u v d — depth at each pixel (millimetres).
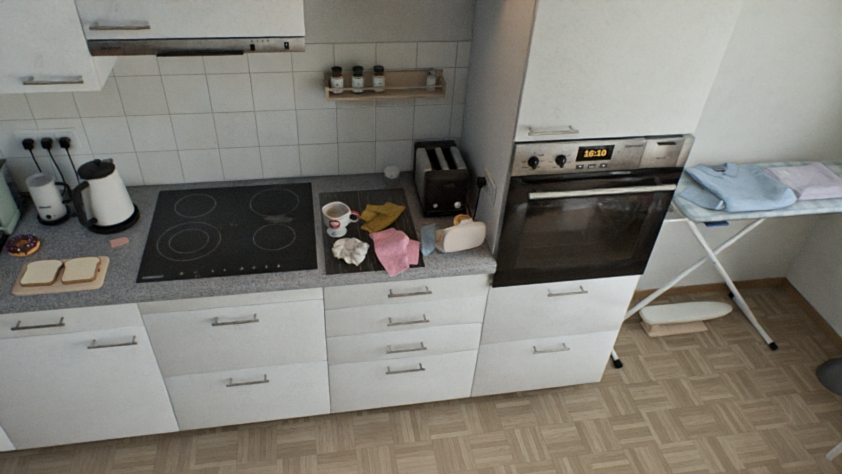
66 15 1647
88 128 2192
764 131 2746
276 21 1752
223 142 2317
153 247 2089
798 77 2591
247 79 2179
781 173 2666
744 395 2848
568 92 1774
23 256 2030
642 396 2815
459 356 2455
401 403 2588
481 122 2178
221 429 2578
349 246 2123
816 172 2686
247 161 2386
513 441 2600
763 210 2470
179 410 2369
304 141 2374
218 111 2236
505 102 1902
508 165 1926
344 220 2142
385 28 2154
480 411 2709
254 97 2226
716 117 2650
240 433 2567
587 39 1678
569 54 1698
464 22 2190
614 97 1811
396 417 2664
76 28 1672
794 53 2512
